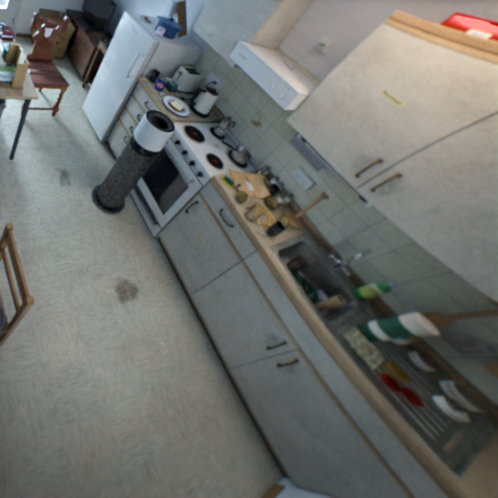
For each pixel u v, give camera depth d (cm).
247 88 246.2
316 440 154.1
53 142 321.7
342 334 150.3
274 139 226.9
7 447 148.4
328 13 188.6
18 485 140.3
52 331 197.1
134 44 279.9
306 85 185.3
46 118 344.3
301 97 174.0
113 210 281.1
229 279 200.7
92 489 146.8
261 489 167.9
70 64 440.4
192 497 156.3
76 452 154.7
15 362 177.8
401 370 144.8
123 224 276.1
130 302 226.6
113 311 218.2
